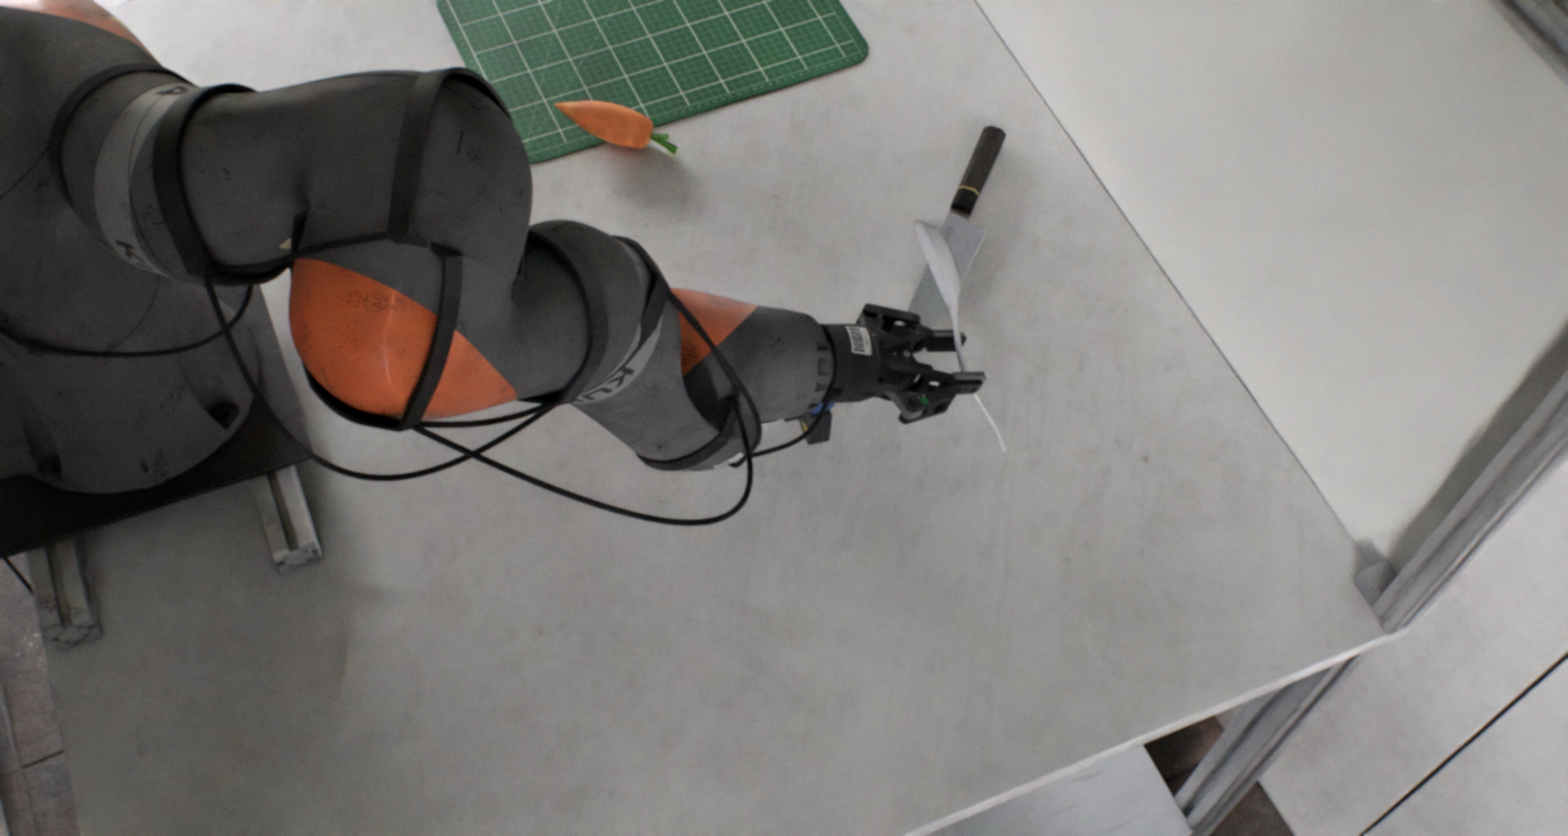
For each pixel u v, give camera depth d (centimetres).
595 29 182.7
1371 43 124.5
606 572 144.8
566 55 180.3
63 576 138.4
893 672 140.4
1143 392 157.9
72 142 105.8
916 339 148.2
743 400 132.9
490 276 98.8
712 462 133.0
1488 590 151.9
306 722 136.1
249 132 100.9
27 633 227.2
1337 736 187.6
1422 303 128.9
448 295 96.1
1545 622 146.0
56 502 141.7
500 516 147.7
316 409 153.4
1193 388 158.3
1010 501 150.4
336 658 139.4
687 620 142.5
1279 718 163.0
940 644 142.1
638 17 184.0
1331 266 138.8
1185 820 193.8
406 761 134.5
